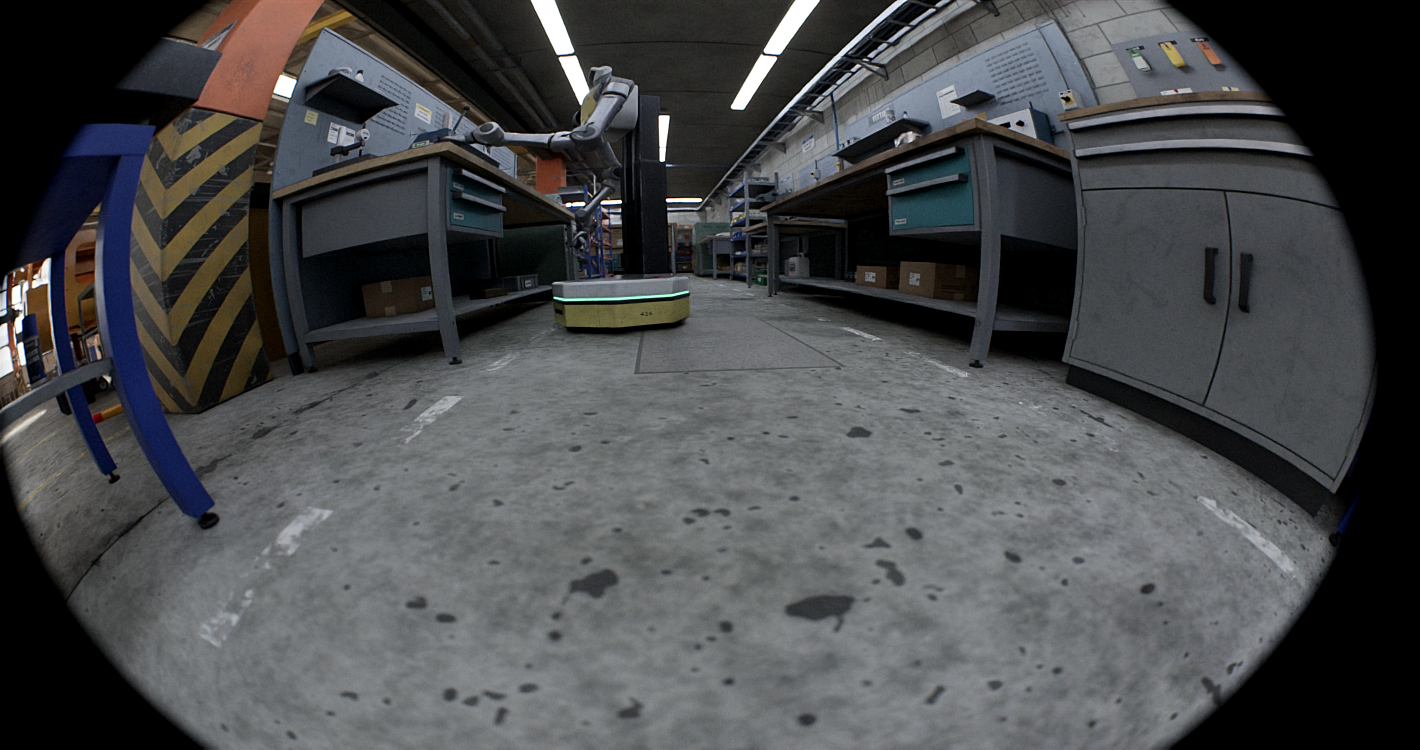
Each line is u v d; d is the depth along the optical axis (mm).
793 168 4022
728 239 6108
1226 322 319
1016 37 667
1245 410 274
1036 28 520
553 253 3138
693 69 2640
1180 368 451
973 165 806
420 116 1541
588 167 6209
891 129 1859
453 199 1021
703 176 7768
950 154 877
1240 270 238
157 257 449
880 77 1864
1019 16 535
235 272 787
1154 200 406
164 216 407
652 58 2378
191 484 261
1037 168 795
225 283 752
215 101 322
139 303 483
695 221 11432
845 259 3109
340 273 1307
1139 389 589
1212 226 281
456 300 1956
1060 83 684
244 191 703
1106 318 653
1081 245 677
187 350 623
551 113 3432
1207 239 308
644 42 2059
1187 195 309
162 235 430
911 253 2293
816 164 3319
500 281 2345
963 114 1351
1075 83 615
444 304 1076
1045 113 875
